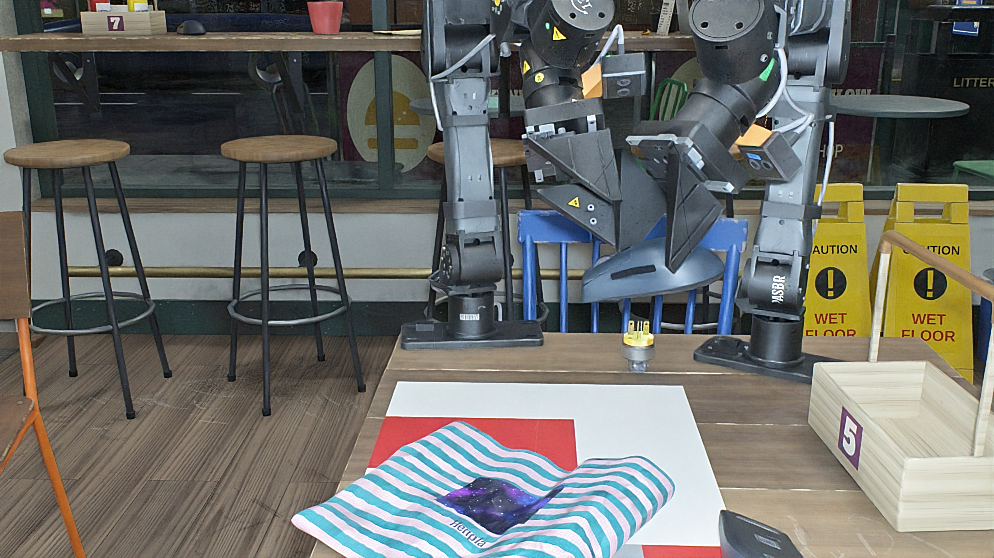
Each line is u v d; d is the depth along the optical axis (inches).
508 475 36.03
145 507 91.68
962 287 118.11
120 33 117.90
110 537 86.74
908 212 118.51
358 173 157.43
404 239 132.07
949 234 118.11
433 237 131.87
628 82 36.48
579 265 132.45
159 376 122.17
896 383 40.53
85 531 87.71
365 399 115.23
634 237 35.23
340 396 116.09
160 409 112.72
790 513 34.11
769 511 34.24
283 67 118.02
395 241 132.19
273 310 135.10
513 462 36.99
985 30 250.38
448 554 31.19
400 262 133.06
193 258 133.76
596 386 44.72
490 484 35.49
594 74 36.58
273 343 133.19
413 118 196.00
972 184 235.08
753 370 46.24
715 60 31.39
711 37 30.62
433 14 45.72
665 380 45.50
